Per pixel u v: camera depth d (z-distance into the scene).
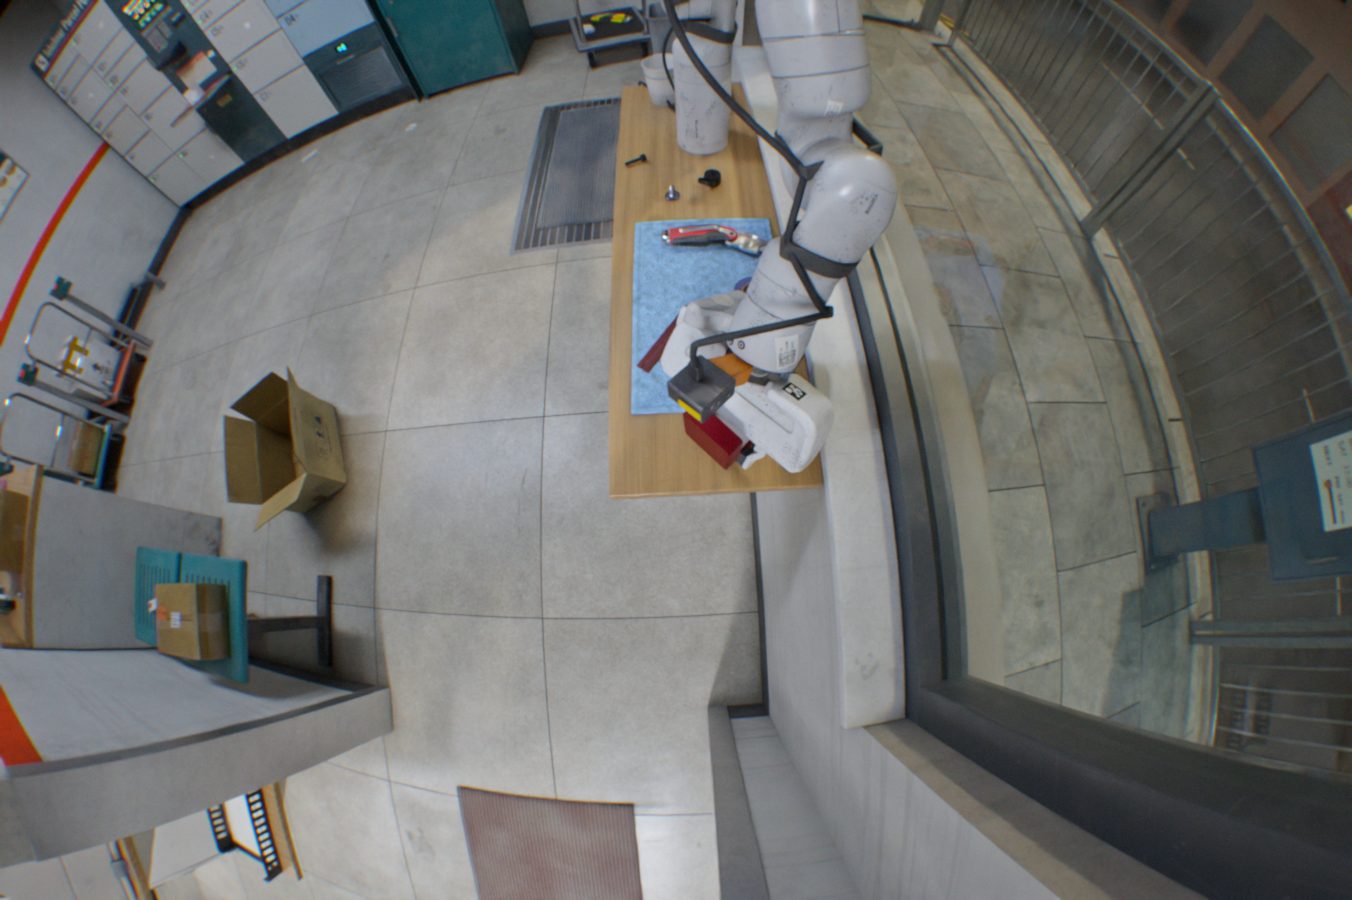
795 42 0.188
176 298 1.625
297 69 1.307
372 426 1.301
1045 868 0.114
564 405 1.291
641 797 1.001
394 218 1.560
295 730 0.678
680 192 0.625
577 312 1.372
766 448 0.439
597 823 0.975
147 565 0.749
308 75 1.378
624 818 0.979
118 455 1.356
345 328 1.416
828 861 0.377
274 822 0.586
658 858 0.947
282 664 1.088
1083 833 0.125
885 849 0.278
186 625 0.617
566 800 1.000
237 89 1.211
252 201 1.778
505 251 1.458
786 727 0.752
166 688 0.563
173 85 0.903
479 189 1.565
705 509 1.201
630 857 0.944
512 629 1.130
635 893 0.908
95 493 0.639
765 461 0.512
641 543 1.183
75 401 0.988
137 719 0.370
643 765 1.027
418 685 1.087
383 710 1.022
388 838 0.940
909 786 0.261
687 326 0.438
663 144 0.660
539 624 1.133
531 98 1.749
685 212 0.613
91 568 0.590
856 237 0.285
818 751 0.524
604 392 1.297
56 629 0.402
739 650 1.103
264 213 1.713
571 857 0.943
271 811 0.594
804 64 0.199
